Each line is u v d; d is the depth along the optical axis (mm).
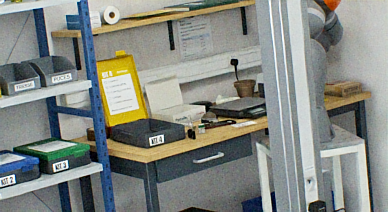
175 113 4764
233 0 4876
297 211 2755
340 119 5184
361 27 4938
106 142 4203
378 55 4887
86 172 4155
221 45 5158
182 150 4191
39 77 4052
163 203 5002
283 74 2687
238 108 4606
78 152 4145
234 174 5278
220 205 5234
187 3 4955
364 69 4979
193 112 4642
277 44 2682
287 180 2763
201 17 5059
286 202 2784
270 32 2694
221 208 5240
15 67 4183
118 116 4489
